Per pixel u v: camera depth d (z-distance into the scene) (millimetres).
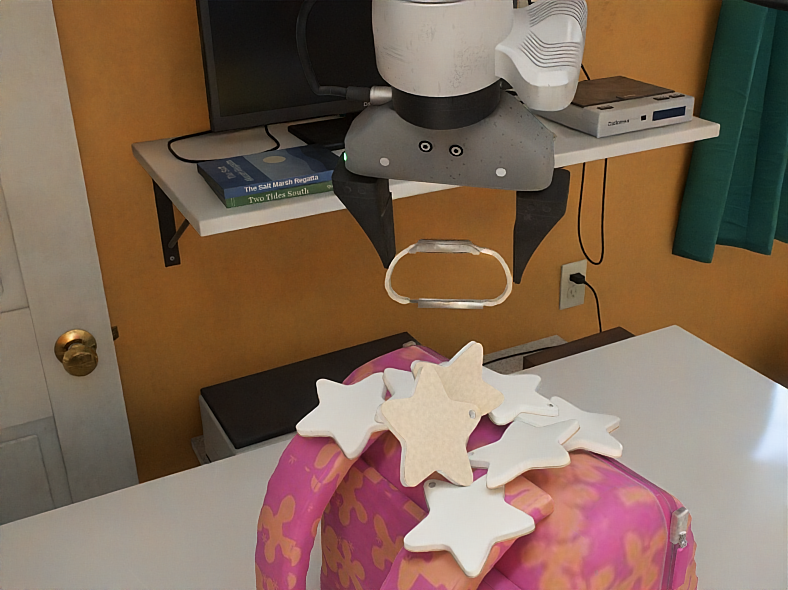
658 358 1385
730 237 2202
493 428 624
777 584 952
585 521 541
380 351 1705
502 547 533
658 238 2151
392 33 456
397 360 711
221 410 1535
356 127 535
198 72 1510
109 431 1545
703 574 968
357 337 1862
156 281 1616
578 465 583
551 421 615
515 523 527
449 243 586
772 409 1250
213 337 1711
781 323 2494
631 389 1306
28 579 987
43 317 1418
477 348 590
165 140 1513
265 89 1385
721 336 2397
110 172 1506
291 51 1381
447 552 538
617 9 1847
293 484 640
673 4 1907
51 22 1264
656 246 2158
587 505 549
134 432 1711
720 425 1219
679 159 2085
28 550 1029
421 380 562
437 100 480
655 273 2192
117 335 1508
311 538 636
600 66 1882
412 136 517
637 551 550
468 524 534
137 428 1711
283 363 1804
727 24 1912
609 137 1462
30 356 1432
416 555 549
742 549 1001
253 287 1709
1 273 1370
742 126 2084
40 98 1295
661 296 2233
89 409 1512
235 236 1653
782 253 2382
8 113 1283
